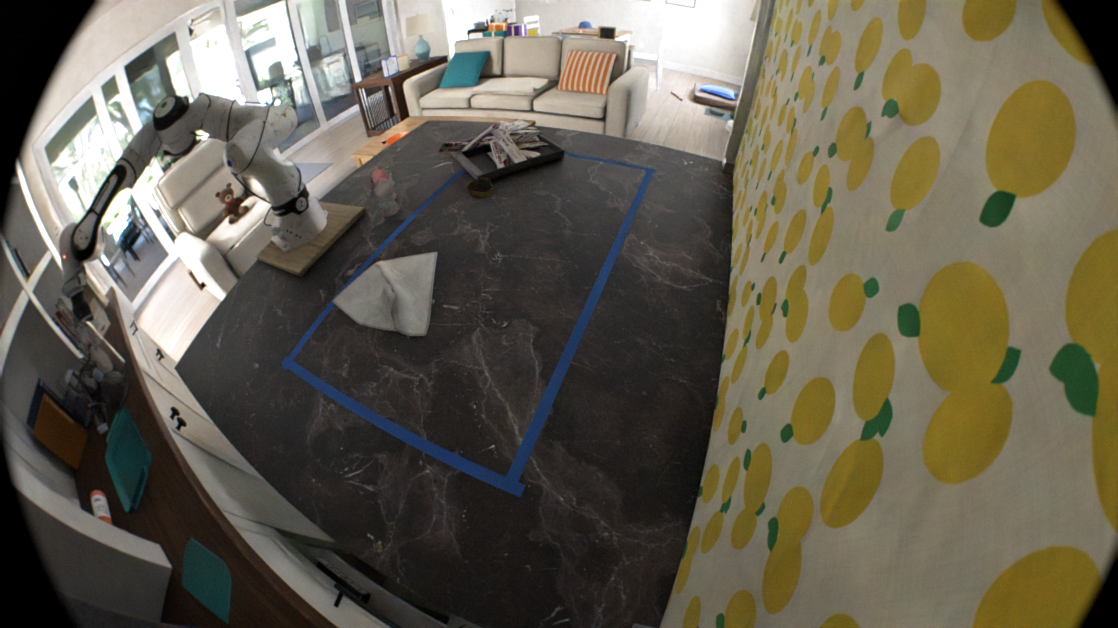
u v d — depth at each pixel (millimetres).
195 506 270
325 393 565
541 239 816
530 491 488
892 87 159
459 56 2690
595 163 1050
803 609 143
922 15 91
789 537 203
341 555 667
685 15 4216
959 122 93
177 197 1189
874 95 190
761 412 356
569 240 815
